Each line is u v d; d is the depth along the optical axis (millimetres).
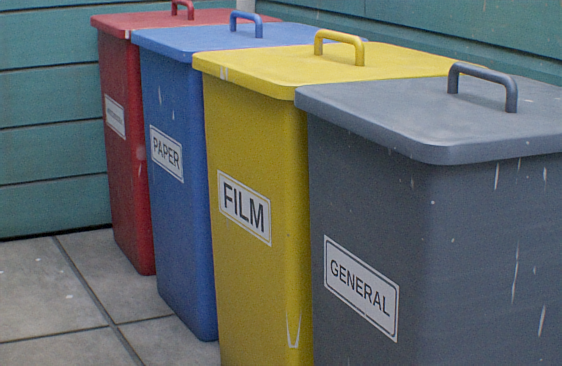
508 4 1152
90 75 1755
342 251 887
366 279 847
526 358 831
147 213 1564
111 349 1317
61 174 1780
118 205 1686
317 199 925
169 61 1281
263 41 1284
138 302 1491
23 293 1507
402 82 966
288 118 966
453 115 803
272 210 1033
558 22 1068
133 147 1522
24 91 1698
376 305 835
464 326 778
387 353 828
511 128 756
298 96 902
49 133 1746
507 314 798
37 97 1714
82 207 1821
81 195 1813
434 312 758
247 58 1119
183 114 1257
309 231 1015
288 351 1062
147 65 1381
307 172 989
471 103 860
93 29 1732
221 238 1186
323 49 1209
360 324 873
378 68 1057
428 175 722
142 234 1574
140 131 1512
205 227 1289
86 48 1736
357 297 870
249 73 1004
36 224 1782
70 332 1375
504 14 1163
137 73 1479
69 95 1745
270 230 1045
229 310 1204
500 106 850
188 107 1235
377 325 838
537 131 744
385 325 824
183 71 1231
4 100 1684
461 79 996
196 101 1225
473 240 750
